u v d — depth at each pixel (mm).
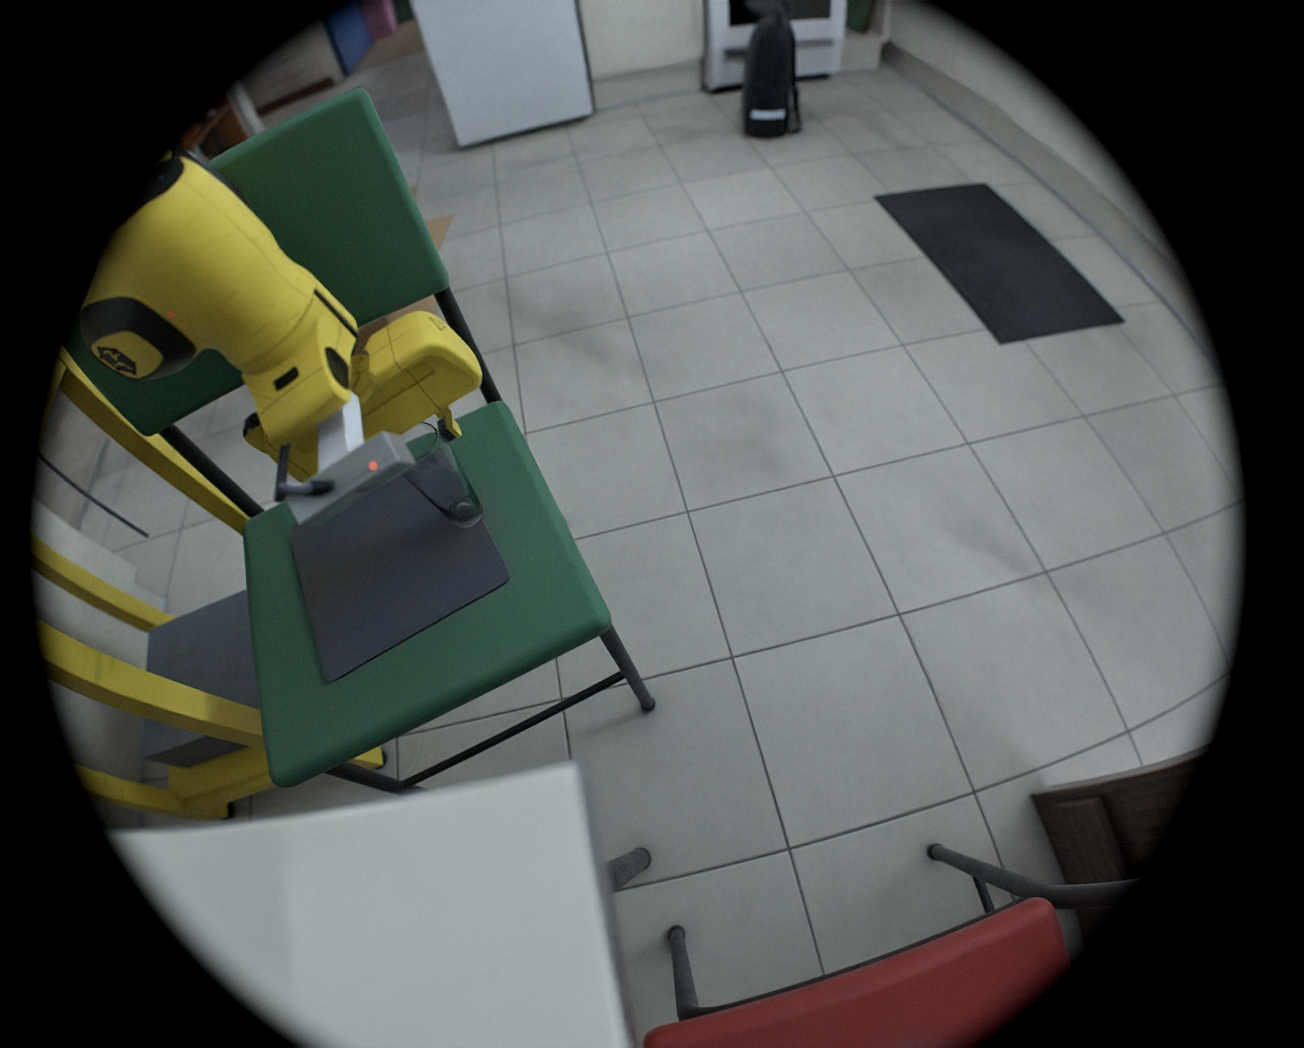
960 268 1420
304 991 183
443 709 528
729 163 1823
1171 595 922
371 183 468
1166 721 816
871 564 1037
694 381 1321
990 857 772
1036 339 1272
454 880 201
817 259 1502
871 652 956
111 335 291
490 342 1482
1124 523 1008
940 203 1587
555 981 181
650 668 990
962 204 1576
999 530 1038
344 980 185
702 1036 366
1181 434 1091
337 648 555
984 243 1468
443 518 620
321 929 195
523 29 1745
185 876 208
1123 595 939
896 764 861
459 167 2062
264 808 935
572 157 1975
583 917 191
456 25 1676
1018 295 1349
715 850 834
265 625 583
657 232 1649
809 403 1246
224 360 517
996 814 801
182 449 577
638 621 1037
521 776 220
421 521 621
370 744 517
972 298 1356
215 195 272
